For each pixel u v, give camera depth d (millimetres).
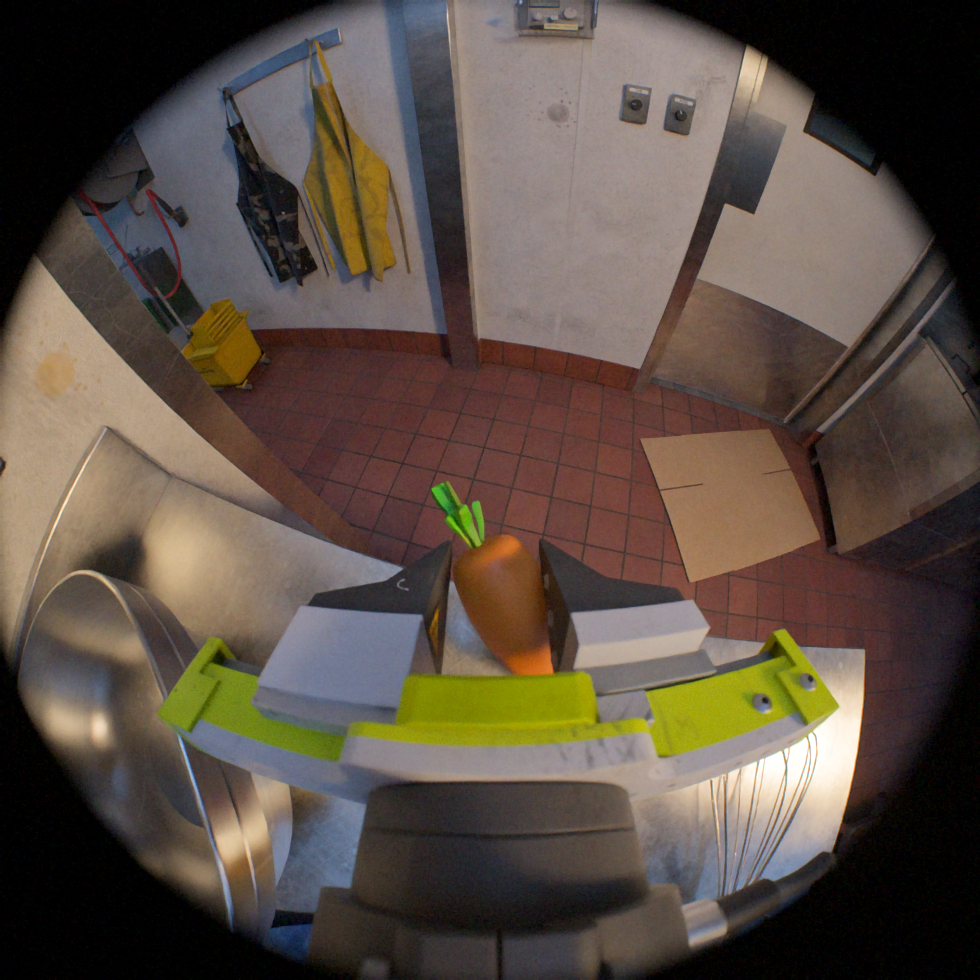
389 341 1617
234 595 205
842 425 1023
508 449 1349
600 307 1153
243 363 1482
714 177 567
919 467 566
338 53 387
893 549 755
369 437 1406
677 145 531
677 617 74
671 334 1141
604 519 1193
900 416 663
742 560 1074
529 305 1244
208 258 1190
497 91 520
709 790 132
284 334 1708
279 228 953
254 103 494
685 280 917
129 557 213
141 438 233
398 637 73
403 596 91
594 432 1378
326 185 844
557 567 110
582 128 578
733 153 474
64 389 133
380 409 1481
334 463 1351
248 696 61
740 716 54
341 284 1324
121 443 192
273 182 778
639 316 1128
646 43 289
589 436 1369
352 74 465
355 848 123
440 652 102
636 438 1360
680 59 297
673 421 1403
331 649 68
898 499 662
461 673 183
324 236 1083
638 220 795
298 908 89
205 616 196
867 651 799
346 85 499
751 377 1245
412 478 1300
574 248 964
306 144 692
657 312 1082
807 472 1252
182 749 67
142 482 224
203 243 1093
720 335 1139
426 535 1188
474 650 190
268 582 211
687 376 1404
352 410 1489
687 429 1380
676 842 116
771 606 980
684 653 74
